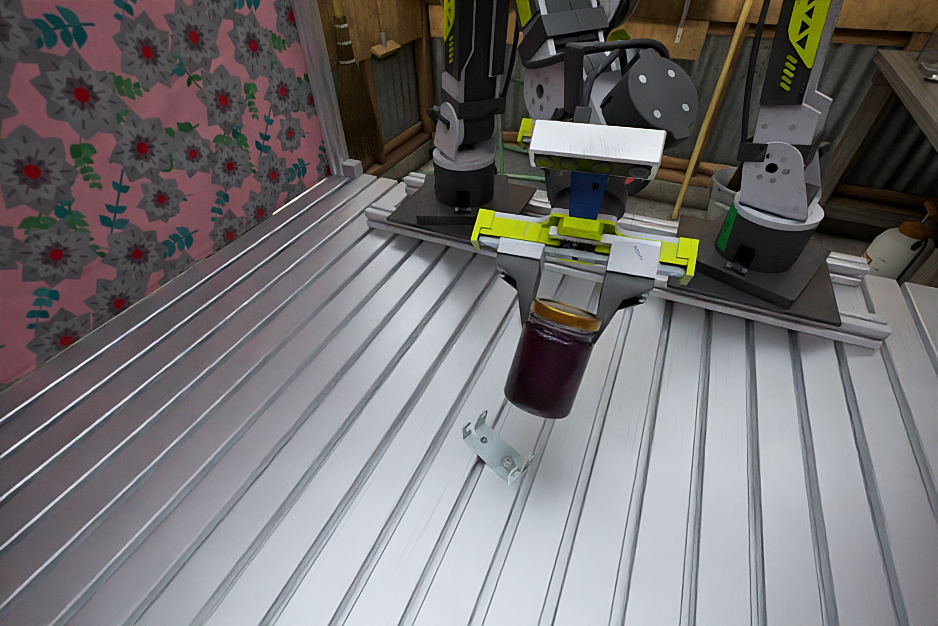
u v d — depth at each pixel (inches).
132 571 13.98
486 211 15.77
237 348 21.36
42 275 19.55
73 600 13.43
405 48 99.02
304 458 16.74
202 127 24.31
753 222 20.49
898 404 18.80
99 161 20.34
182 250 25.16
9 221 18.08
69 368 20.23
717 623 12.77
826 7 15.77
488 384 19.23
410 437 17.35
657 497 15.48
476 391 18.96
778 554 14.10
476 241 15.56
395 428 18.20
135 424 17.97
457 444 17.09
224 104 25.12
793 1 16.28
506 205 26.75
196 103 23.66
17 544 14.97
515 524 15.31
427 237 27.39
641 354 20.41
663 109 12.76
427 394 18.88
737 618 12.86
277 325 22.15
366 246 27.28
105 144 20.38
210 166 25.34
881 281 24.11
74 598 13.46
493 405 18.41
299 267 25.75
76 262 20.59
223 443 17.27
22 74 17.28
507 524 15.15
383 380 20.07
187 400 18.81
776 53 17.32
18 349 19.50
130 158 21.47
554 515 15.06
